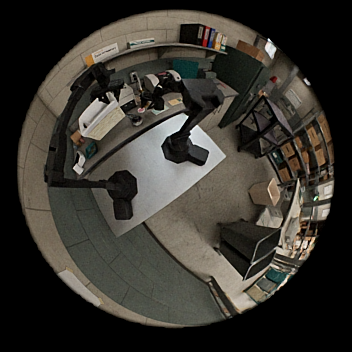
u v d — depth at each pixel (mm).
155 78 581
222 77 919
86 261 167
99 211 571
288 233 405
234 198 1390
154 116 651
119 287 167
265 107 1274
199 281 819
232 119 1533
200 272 992
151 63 567
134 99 599
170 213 1299
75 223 281
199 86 156
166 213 1297
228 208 1343
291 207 560
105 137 590
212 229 1246
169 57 569
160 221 1259
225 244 961
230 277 888
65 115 96
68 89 234
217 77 982
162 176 543
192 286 598
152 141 601
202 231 1236
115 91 242
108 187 337
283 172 1325
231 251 757
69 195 344
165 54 514
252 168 1558
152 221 1252
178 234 1214
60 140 97
